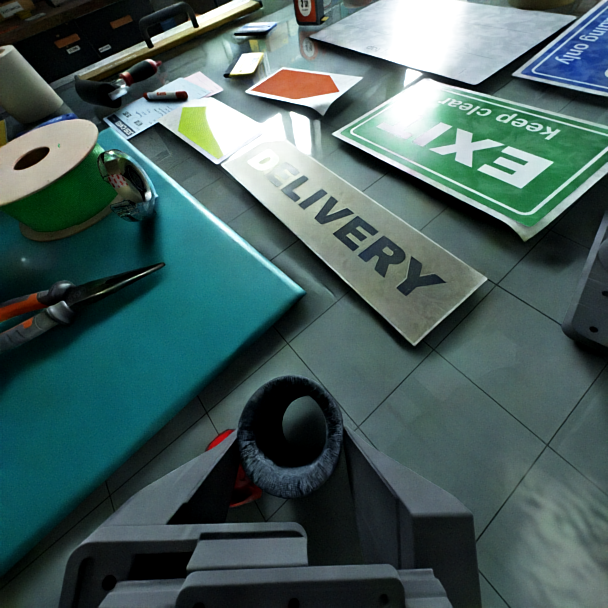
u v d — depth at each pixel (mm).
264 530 63
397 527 76
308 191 304
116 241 323
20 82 510
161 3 1795
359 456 113
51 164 309
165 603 51
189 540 59
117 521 64
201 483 83
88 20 1309
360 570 52
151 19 610
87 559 59
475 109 336
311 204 293
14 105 526
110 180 291
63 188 310
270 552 58
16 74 502
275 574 51
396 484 85
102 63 687
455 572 68
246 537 62
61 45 1282
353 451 122
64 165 303
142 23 606
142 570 59
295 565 55
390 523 80
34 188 287
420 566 67
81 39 1334
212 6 1621
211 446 166
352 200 288
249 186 322
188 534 61
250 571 52
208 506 90
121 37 1419
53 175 295
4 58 482
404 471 94
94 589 56
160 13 613
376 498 92
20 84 511
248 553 57
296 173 321
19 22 1264
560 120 297
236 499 155
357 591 50
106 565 57
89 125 347
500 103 334
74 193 321
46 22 1223
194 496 78
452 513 71
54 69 1341
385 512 84
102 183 345
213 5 1607
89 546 57
